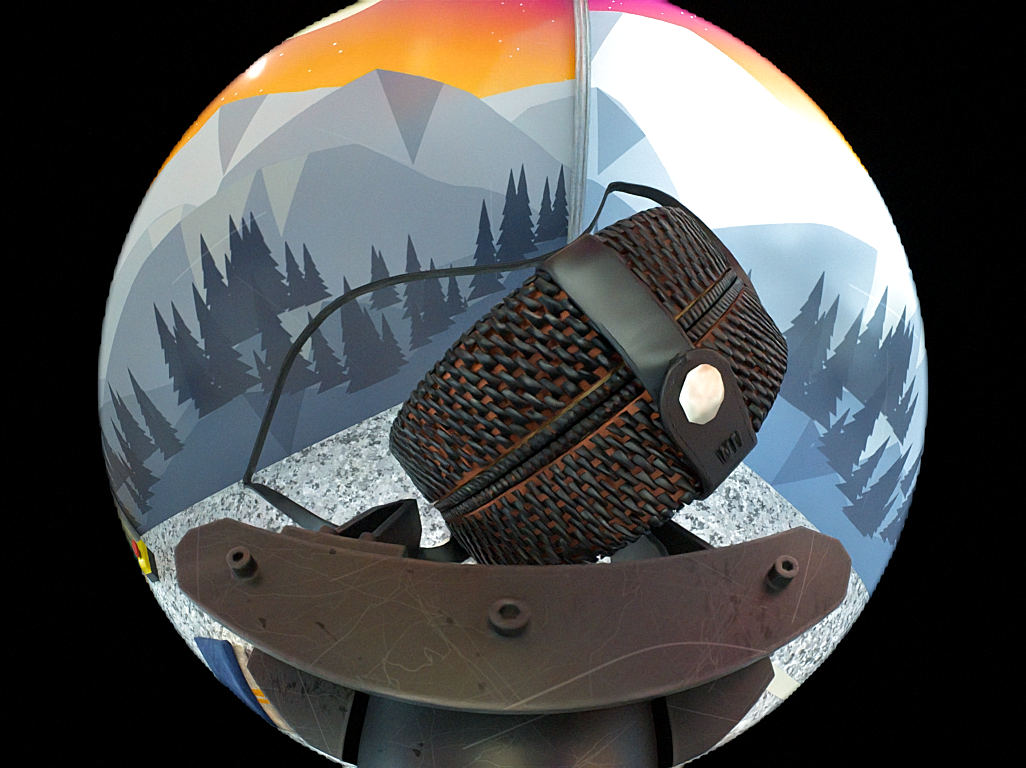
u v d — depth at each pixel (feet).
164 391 0.986
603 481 0.222
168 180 0.510
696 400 0.187
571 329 0.227
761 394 0.219
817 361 1.102
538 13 0.934
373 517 0.309
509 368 0.233
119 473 0.750
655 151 1.340
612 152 1.542
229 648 0.694
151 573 0.708
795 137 0.700
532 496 0.241
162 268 0.746
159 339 0.875
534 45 1.105
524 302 0.228
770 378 0.226
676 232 0.251
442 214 1.502
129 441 0.838
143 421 0.914
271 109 0.713
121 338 0.651
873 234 0.584
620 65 1.147
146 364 0.851
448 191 1.446
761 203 1.046
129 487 0.851
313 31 0.463
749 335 0.233
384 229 1.377
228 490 1.451
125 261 0.486
